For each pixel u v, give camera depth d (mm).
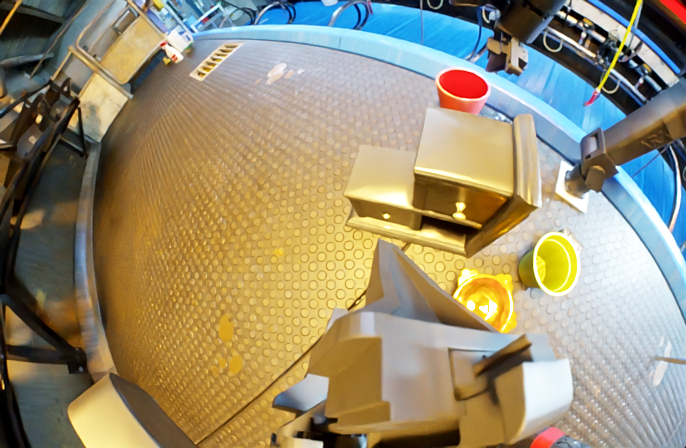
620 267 228
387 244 114
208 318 457
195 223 553
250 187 525
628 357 156
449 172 186
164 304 514
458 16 1889
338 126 504
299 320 400
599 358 197
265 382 379
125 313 575
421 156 197
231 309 446
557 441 81
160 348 480
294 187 487
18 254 314
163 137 807
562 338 249
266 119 588
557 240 249
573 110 1083
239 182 542
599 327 219
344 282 398
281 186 498
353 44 568
